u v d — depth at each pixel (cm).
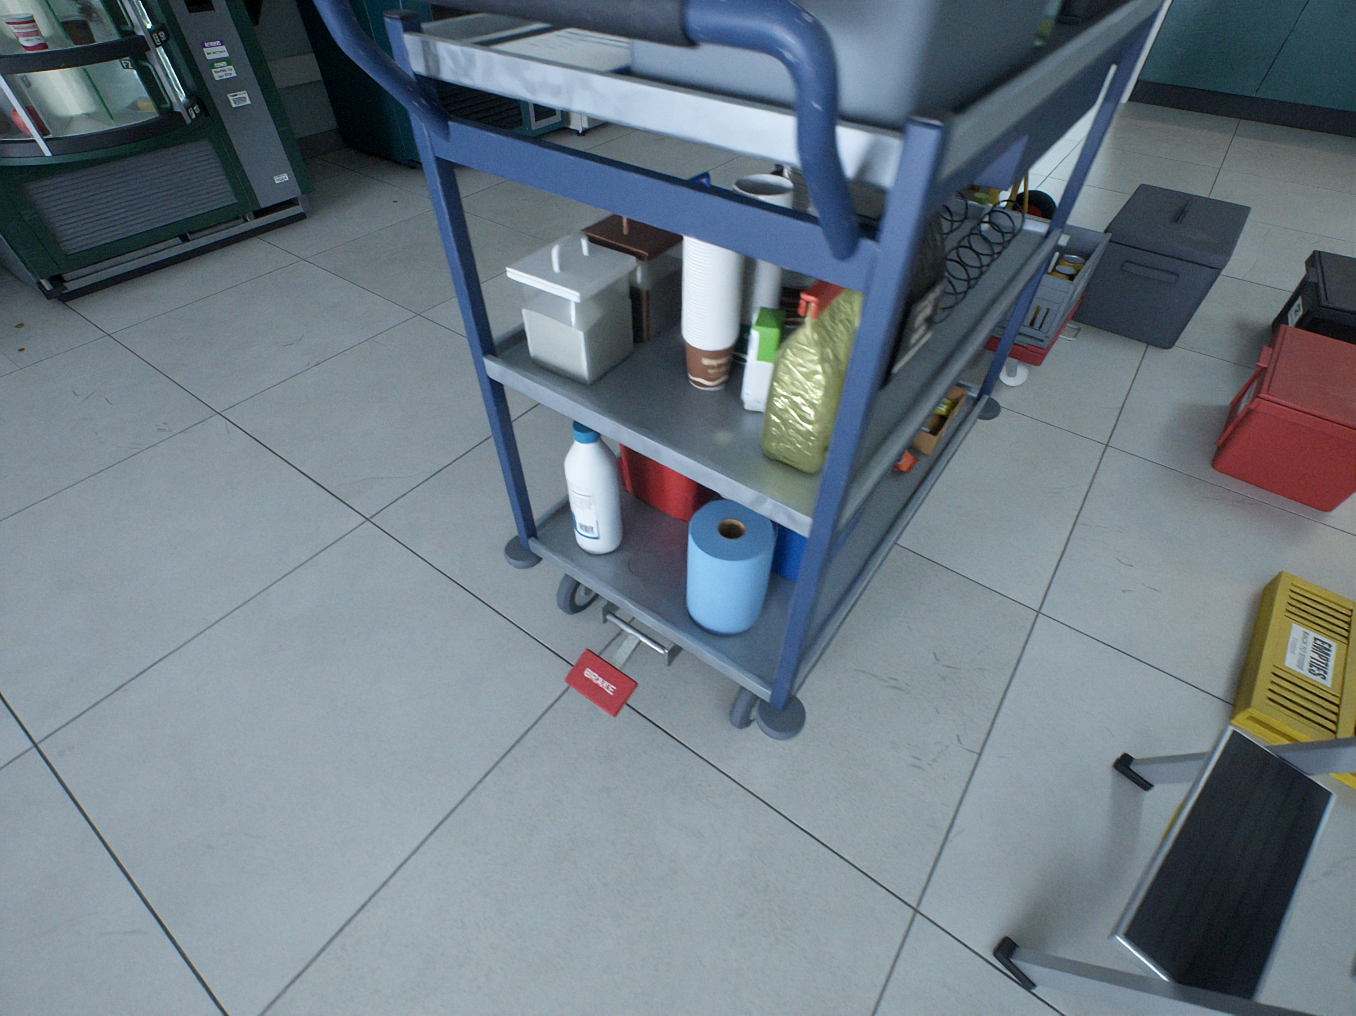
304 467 158.4
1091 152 109.1
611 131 344.9
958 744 111.7
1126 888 96.5
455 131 64.3
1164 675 121.5
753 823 102.2
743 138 46.9
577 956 89.7
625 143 331.6
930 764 109.2
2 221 184.7
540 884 95.8
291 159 237.5
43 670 119.2
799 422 69.4
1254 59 357.1
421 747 110.0
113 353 191.9
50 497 150.1
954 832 101.7
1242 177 308.8
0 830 100.0
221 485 153.6
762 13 32.4
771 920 93.0
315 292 219.2
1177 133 355.7
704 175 94.0
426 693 117.0
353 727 112.3
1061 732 113.4
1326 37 337.7
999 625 128.9
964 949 90.9
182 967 88.2
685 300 77.6
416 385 182.7
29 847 98.4
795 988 87.5
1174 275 187.0
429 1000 86.1
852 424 56.1
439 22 64.4
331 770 107.1
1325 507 151.1
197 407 174.4
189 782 105.5
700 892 95.4
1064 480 158.8
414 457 161.5
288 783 105.6
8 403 174.5
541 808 103.4
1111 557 141.7
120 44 177.1
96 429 167.4
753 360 77.2
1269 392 144.7
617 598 105.7
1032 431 172.0
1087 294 205.4
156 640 123.9
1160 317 196.7
